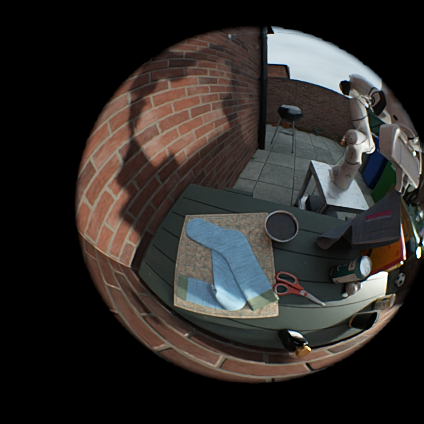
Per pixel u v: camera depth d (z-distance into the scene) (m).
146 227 0.386
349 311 0.165
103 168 0.109
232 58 0.359
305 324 0.182
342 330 0.116
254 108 1.271
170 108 0.305
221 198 0.481
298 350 0.069
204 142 0.673
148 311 0.110
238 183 1.428
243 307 0.234
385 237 0.116
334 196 0.557
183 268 0.294
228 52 0.267
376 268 0.172
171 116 0.339
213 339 0.152
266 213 0.431
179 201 0.474
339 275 0.222
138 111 0.157
